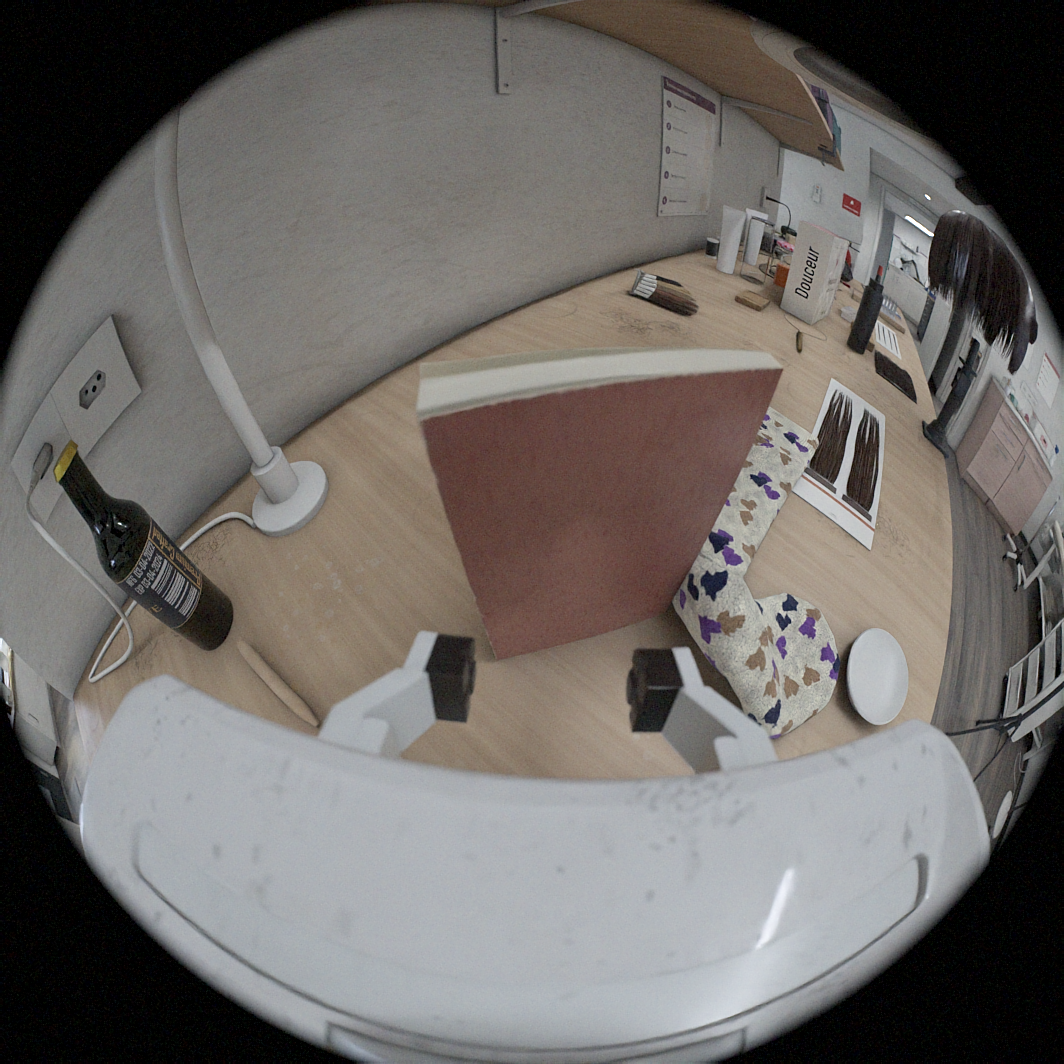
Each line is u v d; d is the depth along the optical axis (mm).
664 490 137
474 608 253
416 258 346
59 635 143
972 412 1429
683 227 667
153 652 218
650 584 200
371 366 396
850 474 315
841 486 308
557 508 128
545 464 110
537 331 456
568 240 484
